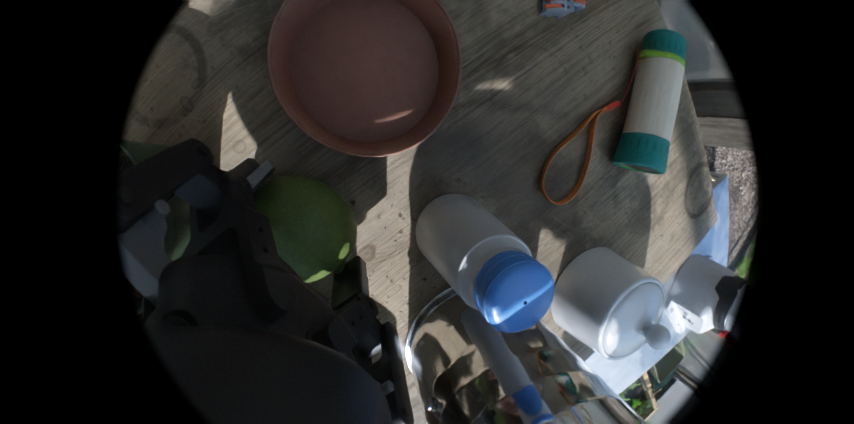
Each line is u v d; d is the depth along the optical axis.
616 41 0.234
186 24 0.149
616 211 0.275
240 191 0.106
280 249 0.140
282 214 0.140
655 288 0.224
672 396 1.552
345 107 0.188
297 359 0.051
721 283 0.479
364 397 0.057
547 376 0.142
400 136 0.200
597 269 0.248
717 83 0.542
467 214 0.178
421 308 0.238
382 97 0.193
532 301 0.127
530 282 0.125
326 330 0.091
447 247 0.164
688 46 0.562
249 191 0.112
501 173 0.231
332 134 0.185
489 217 0.175
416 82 0.197
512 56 0.212
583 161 0.251
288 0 0.147
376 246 0.216
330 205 0.156
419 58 0.194
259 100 0.174
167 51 0.149
